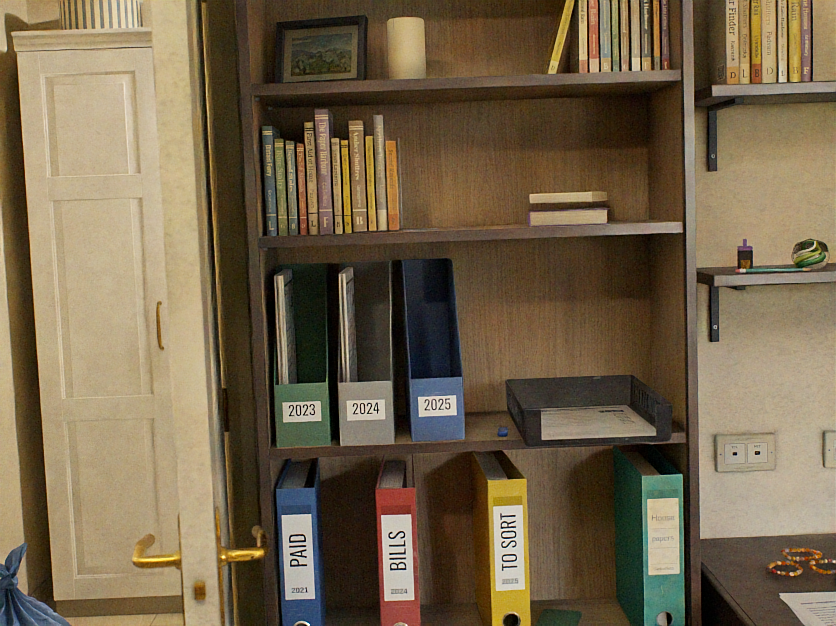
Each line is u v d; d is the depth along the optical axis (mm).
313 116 2252
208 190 2175
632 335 2304
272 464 2066
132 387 4108
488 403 2311
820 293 2332
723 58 2124
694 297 2005
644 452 2327
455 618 2262
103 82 4009
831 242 2323
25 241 4323
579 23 2040
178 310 1351
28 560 4220
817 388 2350
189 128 1335
